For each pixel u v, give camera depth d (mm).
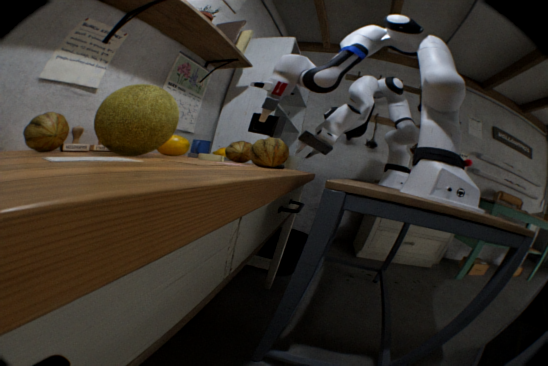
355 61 396
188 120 845
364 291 1033
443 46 224
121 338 80
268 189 198
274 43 858
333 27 1134
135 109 210
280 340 604
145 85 222
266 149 457
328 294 991
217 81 908
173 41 497
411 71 1356
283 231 904
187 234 87
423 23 583
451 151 310
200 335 570
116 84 430
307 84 462
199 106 870
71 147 255
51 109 277
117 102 198
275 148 457
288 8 902
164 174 97
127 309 91
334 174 1856
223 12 563
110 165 108
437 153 325
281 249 924
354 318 768
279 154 464
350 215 1888
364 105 722
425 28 646
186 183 79
